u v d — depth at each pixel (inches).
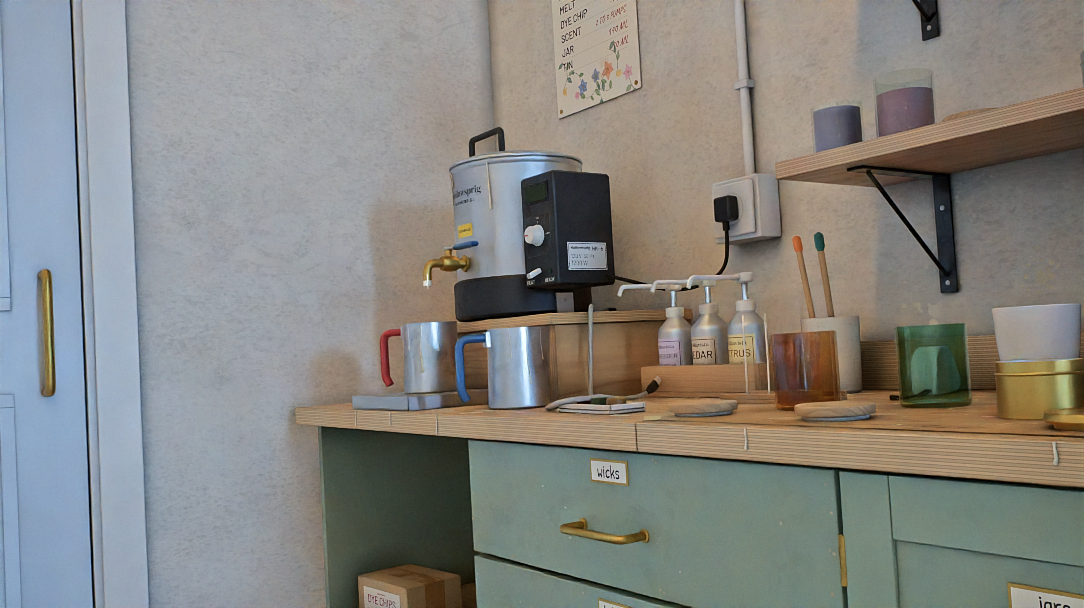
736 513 37.43
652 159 70.08
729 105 63.82
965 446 28.85
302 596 74.19
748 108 61.76
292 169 75.95
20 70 65.45
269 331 74.05
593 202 62.79
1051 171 46.79
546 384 56.08
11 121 64.94
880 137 44.56
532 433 47.40
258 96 74.75
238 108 73.78
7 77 64.97
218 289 72.02
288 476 74.17
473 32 86.58
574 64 77.14
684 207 67.50
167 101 70.77
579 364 60.19
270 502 73.23
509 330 55.21
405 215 81.44
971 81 50.02
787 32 59.74
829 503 33.82
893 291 54.06
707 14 65.27
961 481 29.57
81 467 66.03
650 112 70.14
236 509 71.73
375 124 80.38
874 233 54.98
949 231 50.96
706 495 38.74
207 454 70.78
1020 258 48.13
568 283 61.34
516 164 65.43
